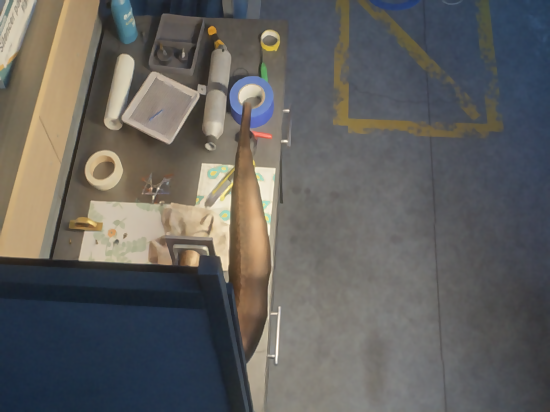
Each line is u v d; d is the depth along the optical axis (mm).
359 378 2625
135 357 927
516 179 3015
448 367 2635
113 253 1887
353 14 3494
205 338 859
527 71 3293
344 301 2772
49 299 780
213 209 1945
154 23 2282
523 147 3092
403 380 2616
